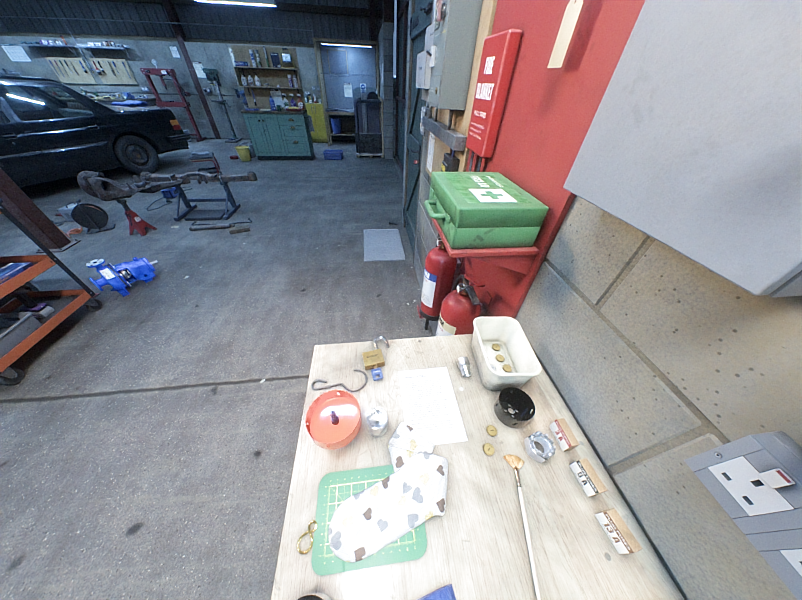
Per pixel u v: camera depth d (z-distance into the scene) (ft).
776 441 0.814
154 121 14.329
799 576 0.729
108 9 17.968
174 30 18.669
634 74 0.992
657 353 1.234
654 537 1.287
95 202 11.579
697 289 1.063
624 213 1.071
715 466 0.918
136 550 3.241
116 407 4.615
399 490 1.378
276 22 19.499
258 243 9.268
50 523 3.388
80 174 8.111
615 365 1.464
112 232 9.513
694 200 0.832
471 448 1.617
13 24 17.768
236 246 9.054
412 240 8.608
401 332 6.273
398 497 1.363
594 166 1.200
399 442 1.605
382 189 14.269
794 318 0.811
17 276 4.845
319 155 19.837
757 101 0.678
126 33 18.841
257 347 5.764
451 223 1.896
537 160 1.953
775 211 0.661
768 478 0.776
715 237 0.786
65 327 5.975
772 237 0.669
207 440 4.269
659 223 0.941
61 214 9.785
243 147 17.767
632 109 1.009
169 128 15.039
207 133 23.189
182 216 10.614
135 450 4.106
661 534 1.252
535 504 1.410
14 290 5.045
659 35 0.896
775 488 0.773
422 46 5.906
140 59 19.444
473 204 1.786
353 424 1.543
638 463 1.366
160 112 14.549
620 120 1.061
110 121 12.784
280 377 5.218
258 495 3.739
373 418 1.657
